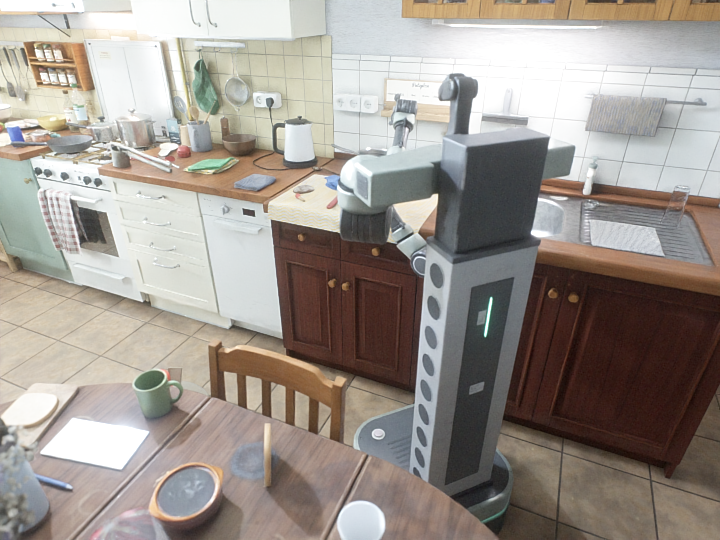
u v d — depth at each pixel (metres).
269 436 0.991
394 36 2.142
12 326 2.765
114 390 1.264
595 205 1.934
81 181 2.586
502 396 1.364
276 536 0.919
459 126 1.106
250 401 2.242
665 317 1.572
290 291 2.224
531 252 1.131
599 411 1.839
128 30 2.706
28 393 1.222
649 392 1.718
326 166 2.415
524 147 0.996
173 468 1.053
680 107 1.827
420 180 1.031
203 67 2.577
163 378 1.198
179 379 1.692
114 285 2.926
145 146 2.812
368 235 1.169
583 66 1.891
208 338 2.661
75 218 2.730
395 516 0.953
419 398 1.360
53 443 1.106
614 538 1.667
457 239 1.043
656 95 1.840
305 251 2.072
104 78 2.909
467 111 1.091
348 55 2.255
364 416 2.159
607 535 1.676
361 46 2.222
